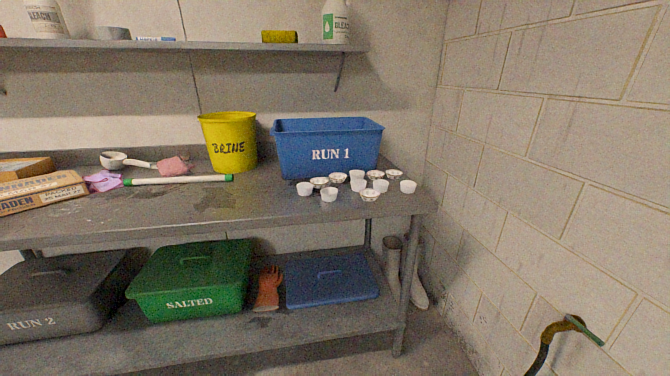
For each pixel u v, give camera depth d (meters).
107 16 1.045
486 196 1.094
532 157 0.867
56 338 1.104
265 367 1.249
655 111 0.569
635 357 0.635
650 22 0.567
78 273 1.168
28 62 1.061
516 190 0.940
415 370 1.238
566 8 0.733
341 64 1.118
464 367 1.251
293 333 1.127
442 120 1.361
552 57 0.779
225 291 1.144
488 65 1.029
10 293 1.062
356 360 1.280
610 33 0.637
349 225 1.660
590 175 0.702
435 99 1.412
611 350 0.684
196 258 1.219
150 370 1.236
